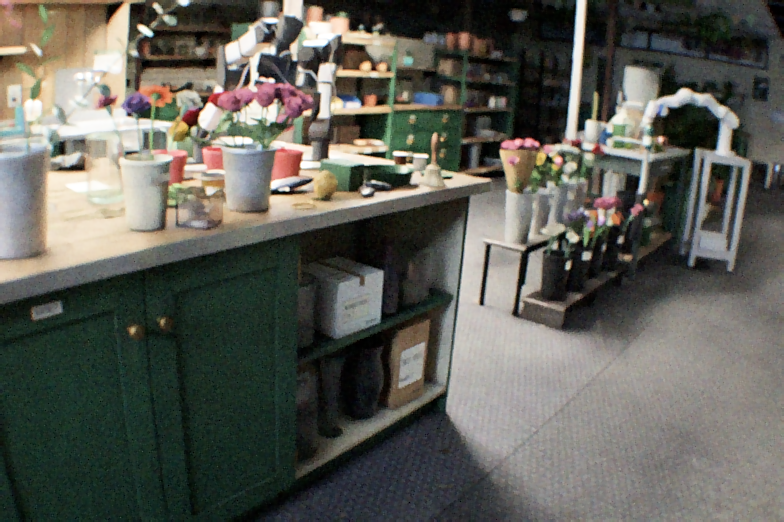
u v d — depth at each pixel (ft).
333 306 6.104
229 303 4.790
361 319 6.373
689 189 17.048
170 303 4.319
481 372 9.217
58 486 3.855
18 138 9.433
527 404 8.361
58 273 3.460
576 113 13.907
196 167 6.585
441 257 7.587
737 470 6.737
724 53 31.735
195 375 4.677
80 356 3.845
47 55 11.126
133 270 3.888
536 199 11.262
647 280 14.000
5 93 10.634
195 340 4.605
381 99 20.944
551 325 10.993
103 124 12.207
